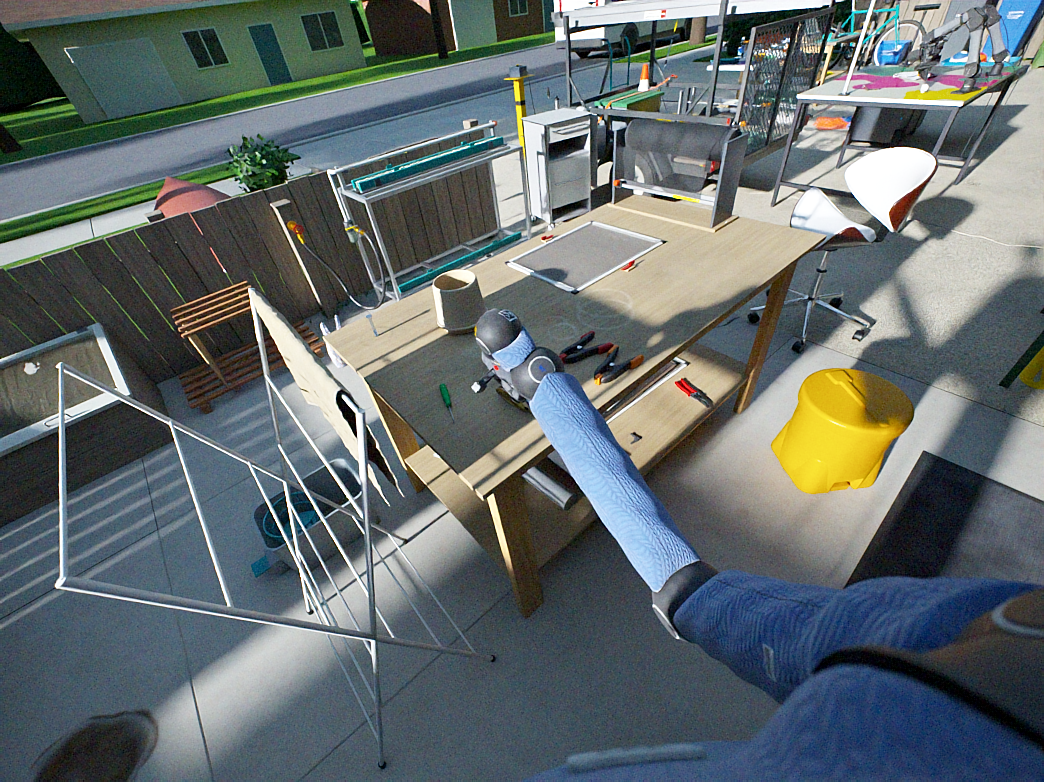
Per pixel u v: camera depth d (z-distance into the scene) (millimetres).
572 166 3720
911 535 1605
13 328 2291
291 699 1440
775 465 1900
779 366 2360
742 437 2033
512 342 694
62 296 2357
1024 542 1539
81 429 2162
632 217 1902
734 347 2520
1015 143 4404
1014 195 3550
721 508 1778
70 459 2191
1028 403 1991
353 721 1375
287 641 1580
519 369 684
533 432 1029
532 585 1438
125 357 2544
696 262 1543
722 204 1674
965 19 2727
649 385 1996
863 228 2209
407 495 2003
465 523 1589
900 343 2387
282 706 1428
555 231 1883
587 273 1573
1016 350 2249
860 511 1701
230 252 2765
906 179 2041
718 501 1803
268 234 2856
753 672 395
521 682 1404
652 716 1300
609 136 4127
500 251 3425
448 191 3550
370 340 1405
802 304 2541
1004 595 220
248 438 2411
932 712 121
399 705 1394
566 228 1893
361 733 1350
